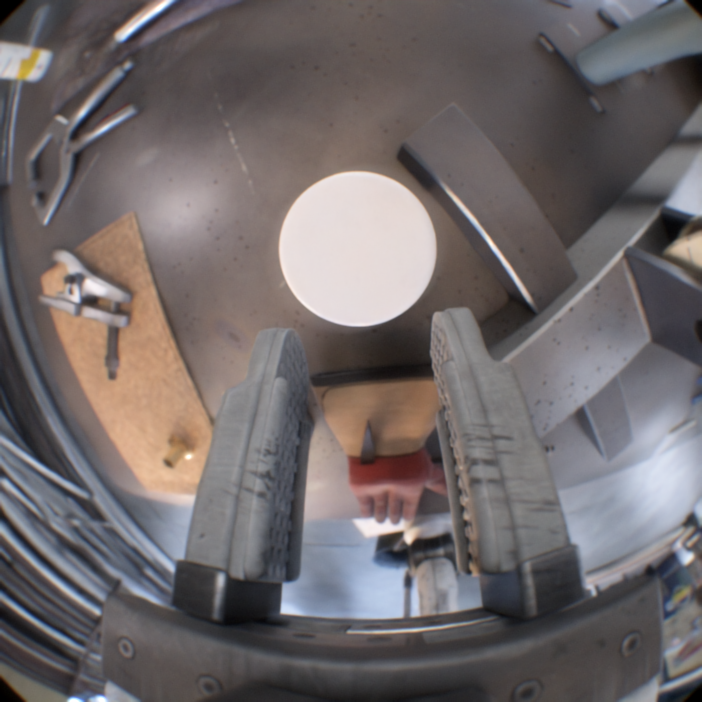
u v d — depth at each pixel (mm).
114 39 143
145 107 208
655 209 162
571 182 228
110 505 1969
